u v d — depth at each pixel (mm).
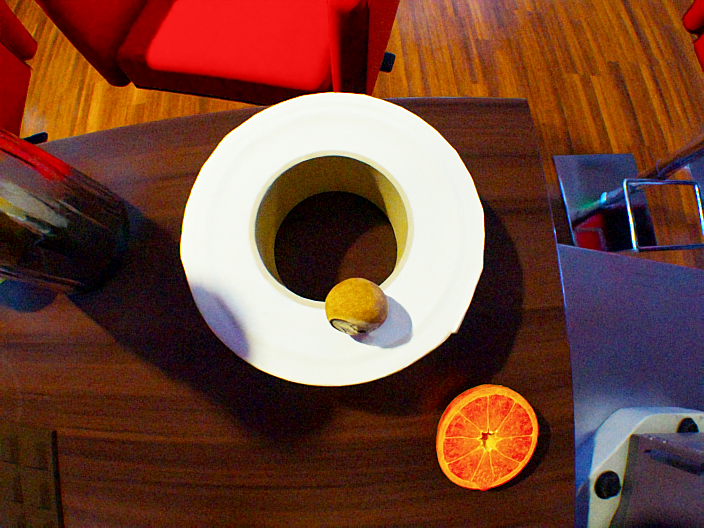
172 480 221
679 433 254
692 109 1425
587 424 325
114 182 256
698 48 603
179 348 236
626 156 1364
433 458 223
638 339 338
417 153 200
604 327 341
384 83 1434
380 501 218
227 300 187
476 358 233
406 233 200
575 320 343
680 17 1532
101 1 449
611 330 340
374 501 218
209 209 195
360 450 224
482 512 216
